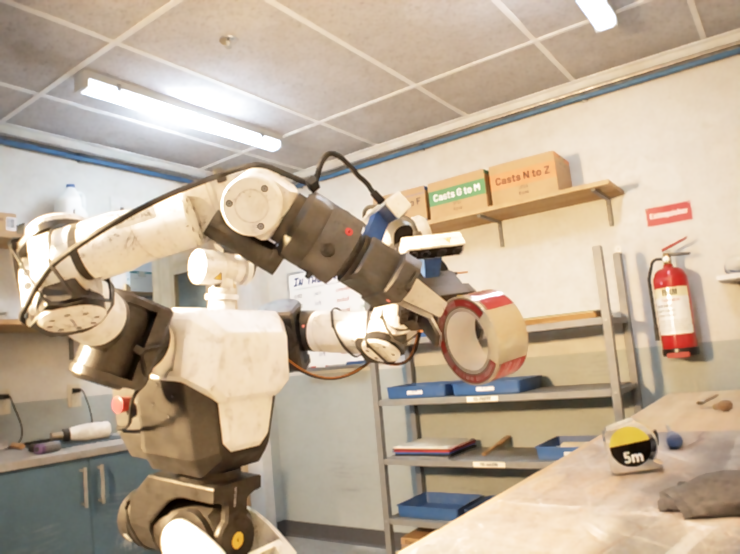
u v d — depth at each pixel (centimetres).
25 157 296.3
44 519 216.0
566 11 236.8
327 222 68.4
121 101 262.4
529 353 310.2
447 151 345.3
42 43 224.0
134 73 255.0
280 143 339.0
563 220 303.9
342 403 378.4
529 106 313.6
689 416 147.7
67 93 266.1
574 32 254.0
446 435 335.0
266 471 393.1
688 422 138.4
